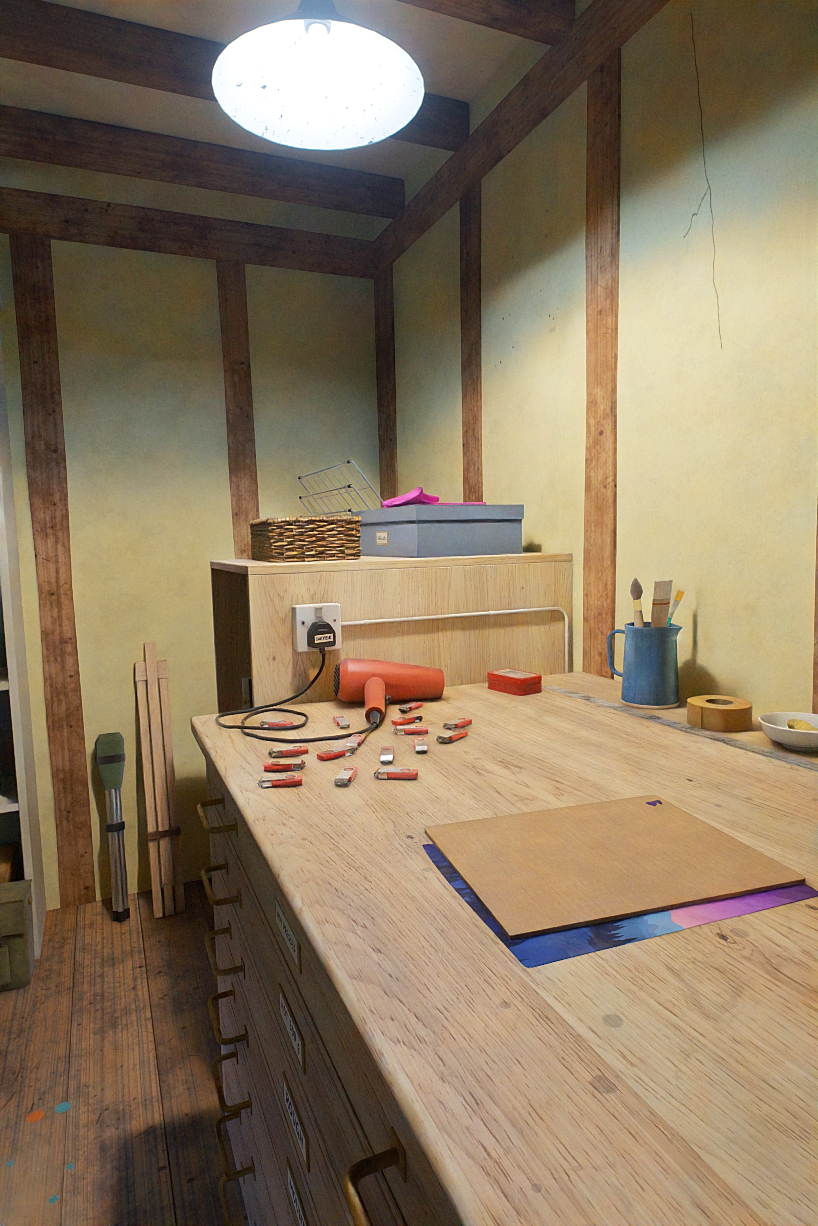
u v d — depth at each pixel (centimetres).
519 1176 34.1
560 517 163.0
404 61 104.9
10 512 204.6
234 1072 117.5
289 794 86.2
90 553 226.3
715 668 124.4
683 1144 35.6
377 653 142.8
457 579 148.5
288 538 144.1
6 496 197.7
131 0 150.1
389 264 241.5
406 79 109.4
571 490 158.7
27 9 148.0
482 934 54.9
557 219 157.2
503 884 61.7
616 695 134.1
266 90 114.4
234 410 239.2
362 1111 52.7
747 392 114.8
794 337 106.6
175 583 237.2
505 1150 35.6
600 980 48.9
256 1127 99.5
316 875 65.2
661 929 54.9
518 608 155.0
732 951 51.9
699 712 110.0
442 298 209.4
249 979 96.9
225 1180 113.6
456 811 79.6
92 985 190.3
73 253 217.5
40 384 216.2
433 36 163.2
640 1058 41.6
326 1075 61.8
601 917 56.1
